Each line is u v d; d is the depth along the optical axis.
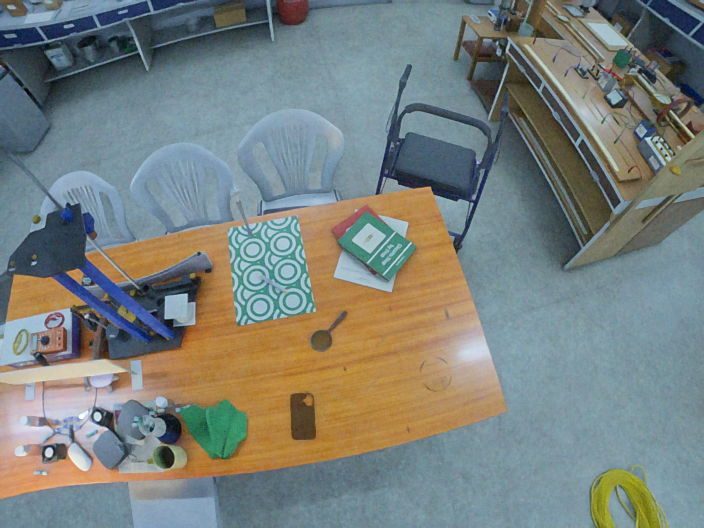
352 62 3.147
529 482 1.713
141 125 2.830
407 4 3.707
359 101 2.908
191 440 1.145
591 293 2.204
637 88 1.951
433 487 1.730
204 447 1.136
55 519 1.568
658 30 3.100
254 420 1.186
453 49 3.299
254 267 1.429
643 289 2.213
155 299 1.336
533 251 2.335
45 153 2.745
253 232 1.495
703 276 2.258
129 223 2.405
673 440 1.760
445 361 1.279
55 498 1.611
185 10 3.252
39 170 2.657
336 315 1.352
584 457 1.751
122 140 2.761
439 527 1.629
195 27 3.239
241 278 1.409
